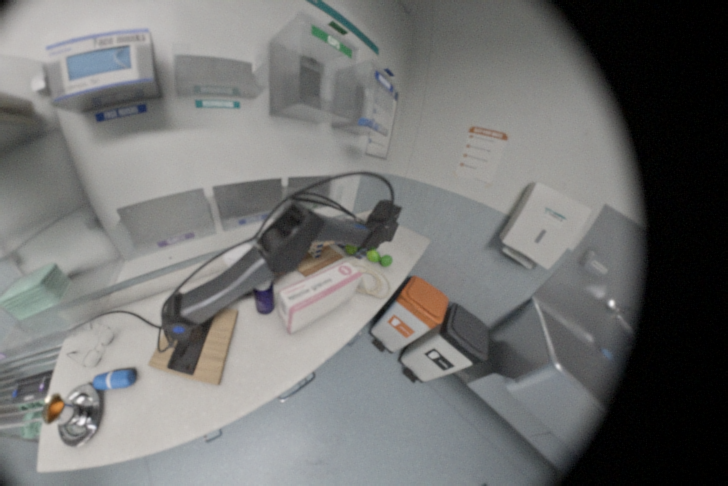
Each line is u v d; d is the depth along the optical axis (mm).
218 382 251
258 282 260
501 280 446
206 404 220
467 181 522
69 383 151
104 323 320
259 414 691
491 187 420
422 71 445
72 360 198
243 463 447
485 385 319
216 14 146
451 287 732
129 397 190
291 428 624
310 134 461
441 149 582
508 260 405
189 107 258
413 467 308
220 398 234
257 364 301
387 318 928
